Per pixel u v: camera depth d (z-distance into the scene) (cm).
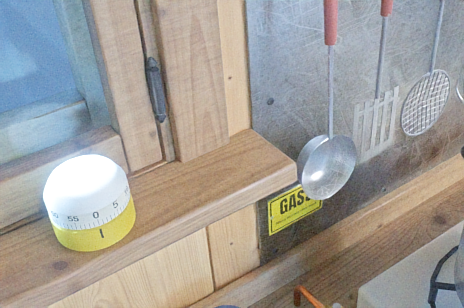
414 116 68.9
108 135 50.6
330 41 51.0
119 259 45.9
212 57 50.2
